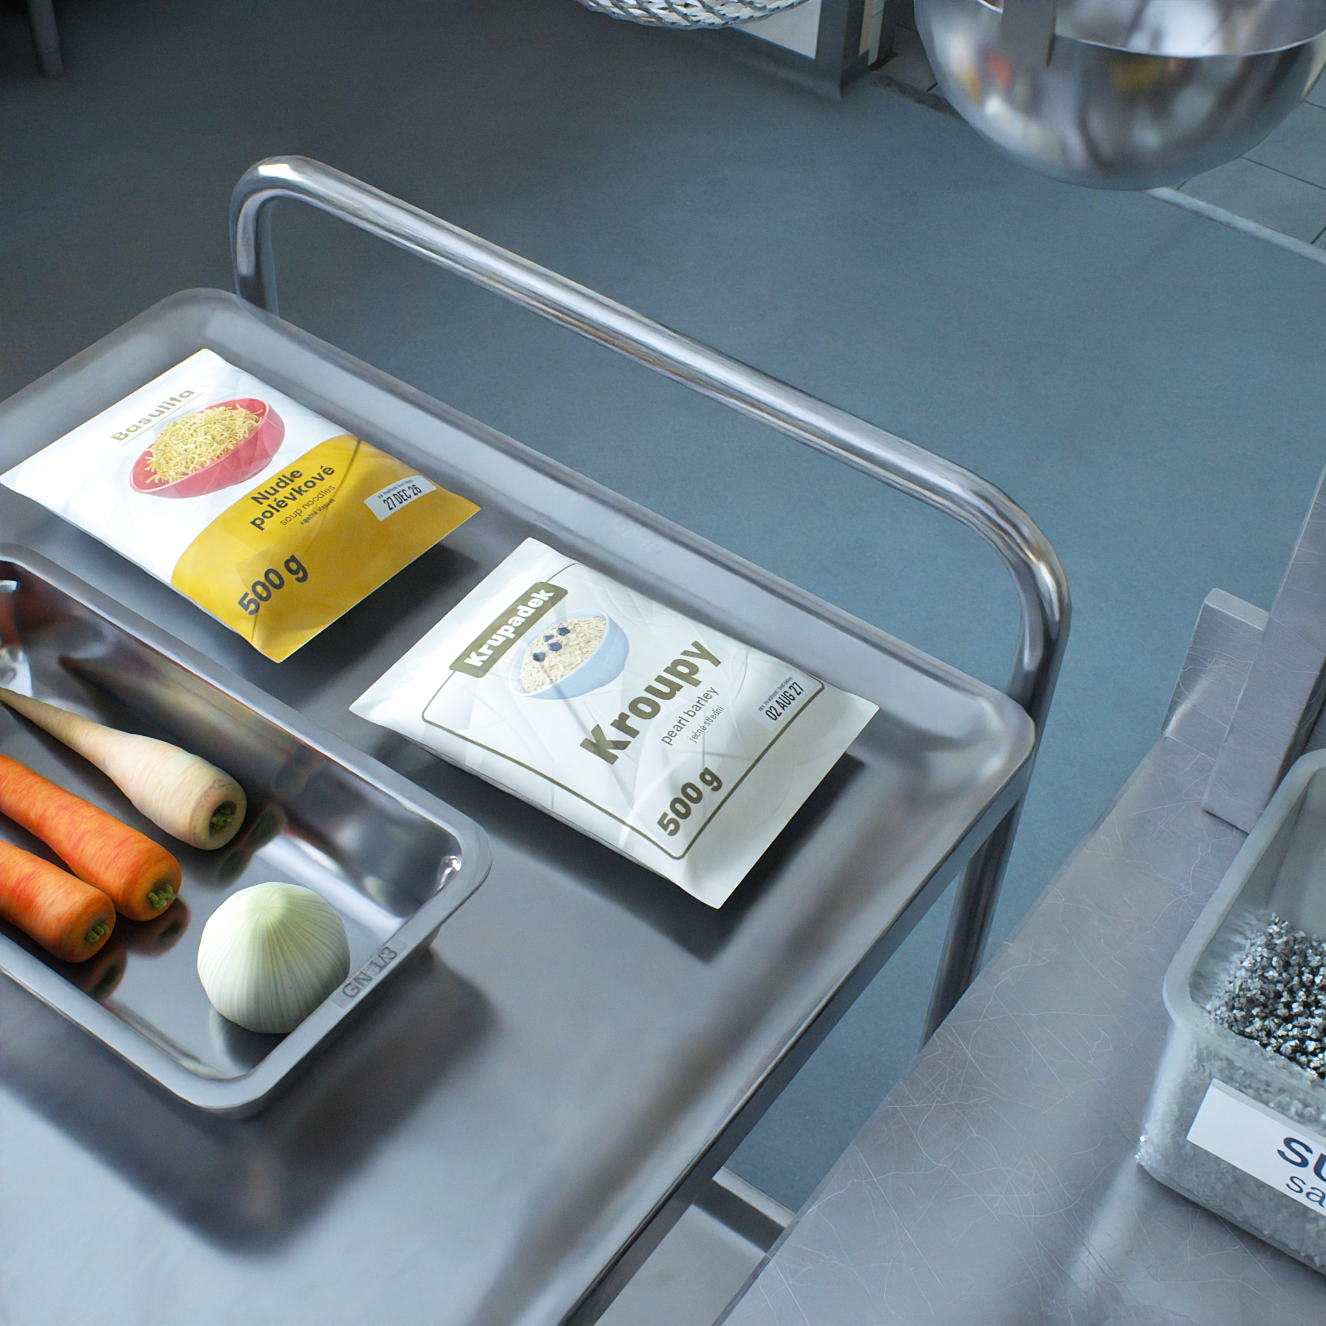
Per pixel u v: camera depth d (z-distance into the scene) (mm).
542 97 2988
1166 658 2248
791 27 3007
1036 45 685
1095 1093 849
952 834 968
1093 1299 785
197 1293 803
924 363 2592
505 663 985
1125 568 2345
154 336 1207
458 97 2978
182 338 1217
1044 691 1039
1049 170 742
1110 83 688
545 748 952
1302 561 837
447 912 856
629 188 2835
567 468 1138
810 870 961
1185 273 2751
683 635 1011
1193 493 2440
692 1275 1463
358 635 1054
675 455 2448
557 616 1009
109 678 985
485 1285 811
